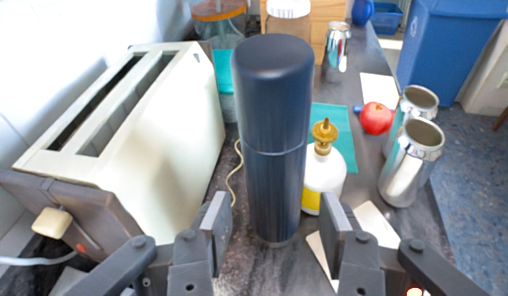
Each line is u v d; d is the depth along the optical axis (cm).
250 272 33.3
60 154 23.1
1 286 26.8
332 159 34.4
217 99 43.4
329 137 30.8
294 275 32.5
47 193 21.1
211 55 39.3
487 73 163.3
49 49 31.8
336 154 35.3
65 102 35.3
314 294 30.6
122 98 29.4
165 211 28.7
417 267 6.9
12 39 27.1
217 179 44.4
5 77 26.8
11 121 27.9
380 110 44.6
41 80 31.1
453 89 179.3
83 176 20.9
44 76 31.5
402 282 7.6
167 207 29.1
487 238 118.4
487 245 116.0
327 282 31.4
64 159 22.6
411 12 186.1
